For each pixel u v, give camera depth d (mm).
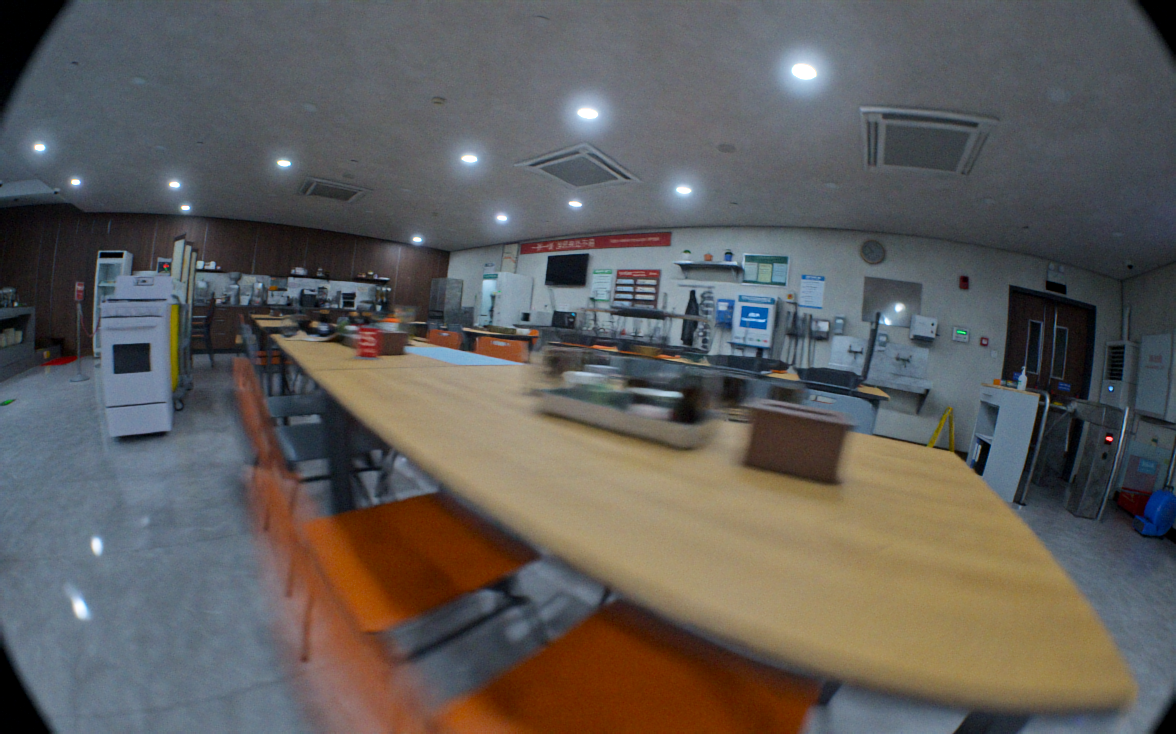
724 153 2734
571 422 601
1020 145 1129
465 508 316
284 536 108
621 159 3161
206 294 4227
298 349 1068
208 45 812
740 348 4407
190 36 649
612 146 2910
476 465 375
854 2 857
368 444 1113
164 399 1369
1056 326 2302
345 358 994
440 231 6595
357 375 762
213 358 3771
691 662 442
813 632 165
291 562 96
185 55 763
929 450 599
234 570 788
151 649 327
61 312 1780
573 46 1609
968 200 2095
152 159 1685
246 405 294
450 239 7325
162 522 786
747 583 217
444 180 3894
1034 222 1801
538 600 1100
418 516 756
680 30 1386
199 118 1481
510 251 7340
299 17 972
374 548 604
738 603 196
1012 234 2217
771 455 441
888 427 3634
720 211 4212
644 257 5524
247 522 1057
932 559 223
